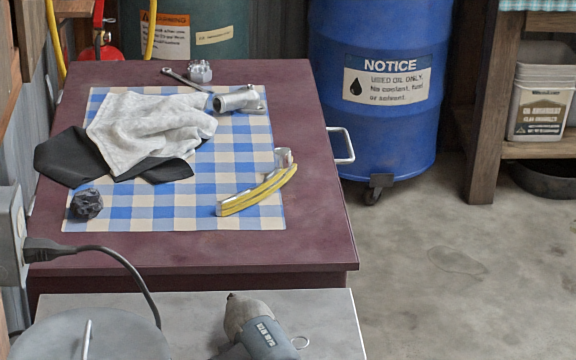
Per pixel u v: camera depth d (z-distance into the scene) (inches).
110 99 73.61
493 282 113.77
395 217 125.25
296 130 70.87
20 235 40.37
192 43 112.44
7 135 82.09
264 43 137.53
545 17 113.82
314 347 52.51
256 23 135.92
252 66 80.26
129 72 78.57
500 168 137.04
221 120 71.77
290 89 76.73
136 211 60.89
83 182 63.15
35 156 65.54
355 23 114.21
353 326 54.14
